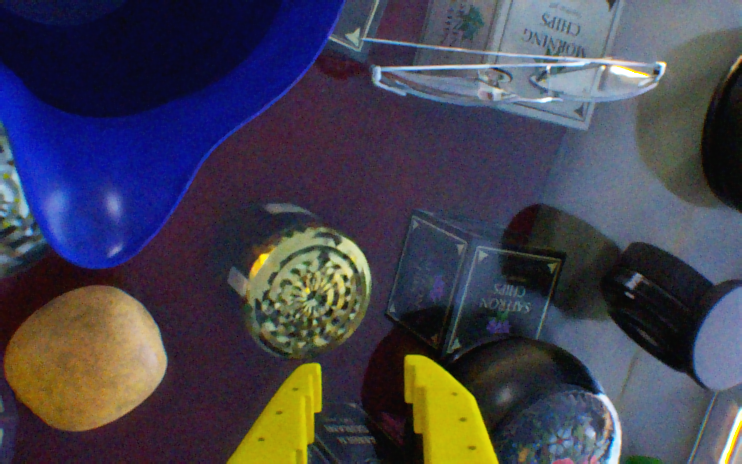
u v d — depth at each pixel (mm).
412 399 213
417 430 205
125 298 284
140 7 278
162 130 188
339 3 189
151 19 275
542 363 367
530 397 352
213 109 190
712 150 428
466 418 187
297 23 198
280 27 203
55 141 178
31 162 167
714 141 427
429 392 196
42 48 263
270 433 183
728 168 414
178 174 180
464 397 194
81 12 274
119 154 187
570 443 364
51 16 270
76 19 274
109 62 264
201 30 259
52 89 242
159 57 261
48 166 172
